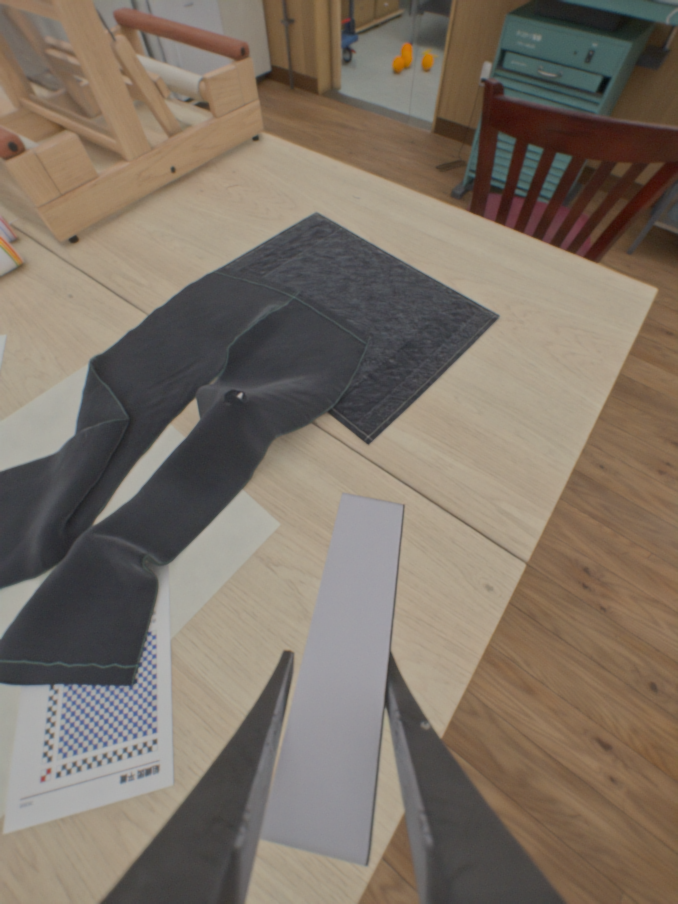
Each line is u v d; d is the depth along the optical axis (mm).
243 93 794
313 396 496
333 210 749
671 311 1653
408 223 731
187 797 75
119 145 669
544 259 683
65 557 397
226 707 354
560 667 991
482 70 2033
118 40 604
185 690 360
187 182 795
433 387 539
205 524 435
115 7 1940
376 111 2572
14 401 519
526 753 903
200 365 548
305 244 688
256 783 80
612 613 1056
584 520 1187
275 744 102
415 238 708
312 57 2538
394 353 564
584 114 674
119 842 308
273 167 827
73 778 326
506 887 58
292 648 379
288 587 407
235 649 378
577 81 1477
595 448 1313
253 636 384
